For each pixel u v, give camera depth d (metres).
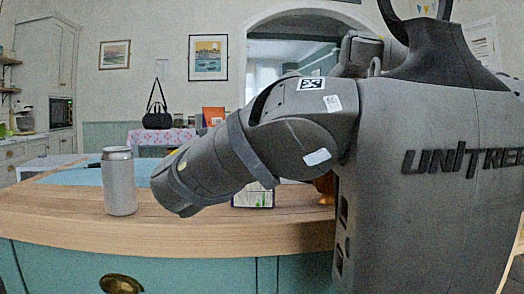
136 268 0.515
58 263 0.492
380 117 0.207
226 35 3.457
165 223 0.490
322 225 0.518
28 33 2.448
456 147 0.194
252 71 8.080
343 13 3.617
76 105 3.279
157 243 0.483
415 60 0.231
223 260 0.536
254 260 0.544
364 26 3.698
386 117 0.205
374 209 0.209
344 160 0.249
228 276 0.540
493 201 0.197
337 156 0.252
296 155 0.239
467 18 2.613
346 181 0.249
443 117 0.196
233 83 3.523
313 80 0.258
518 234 0.884
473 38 2.575
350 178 0.236
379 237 0.208
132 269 0.514
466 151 0.193
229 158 0.268
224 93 3.518
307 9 3.641
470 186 0.196
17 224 0.441
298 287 0.561
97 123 3.326
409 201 0.200
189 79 3.442
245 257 0.541
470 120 0.195
